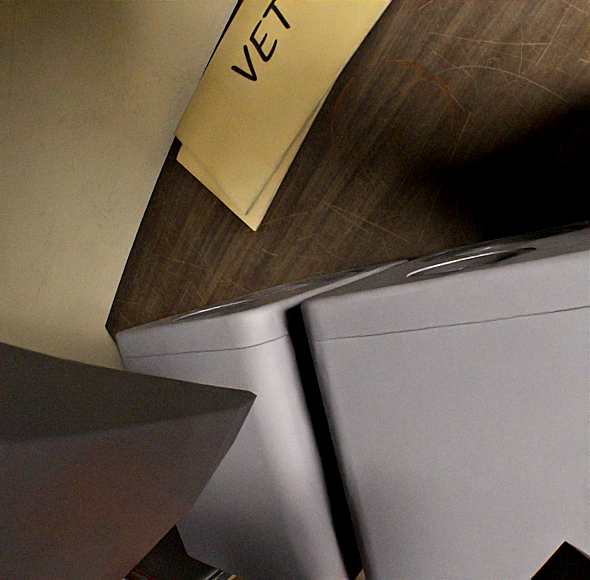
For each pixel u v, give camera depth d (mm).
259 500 154
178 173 369
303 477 146
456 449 105
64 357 483
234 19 297
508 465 97
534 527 95
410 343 108
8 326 377
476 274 96
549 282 86
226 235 348
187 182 364
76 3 224
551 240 128
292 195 304
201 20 296
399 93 246
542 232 188
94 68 266
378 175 264
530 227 218
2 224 298
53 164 298
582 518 88
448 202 242
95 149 317
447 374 103
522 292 90
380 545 125
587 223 169
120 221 398
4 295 348
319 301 122
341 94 267
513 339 92
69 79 258
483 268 97
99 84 278
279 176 304
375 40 247
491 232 231
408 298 106
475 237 237
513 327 92
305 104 277
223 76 313
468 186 234
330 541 150
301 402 150
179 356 164
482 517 103
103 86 281
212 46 323
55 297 402
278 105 290
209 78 322
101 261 418
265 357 143
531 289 88
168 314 413
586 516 87
